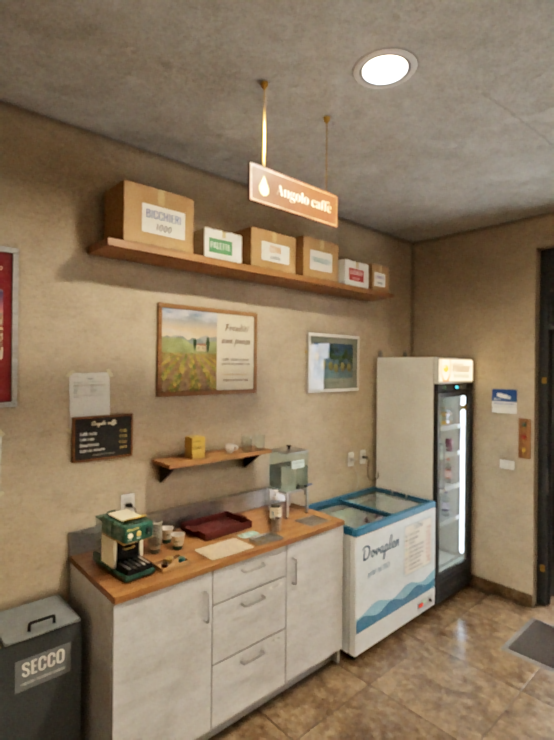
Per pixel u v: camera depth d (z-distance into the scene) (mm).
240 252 2746
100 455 2417
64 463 2312
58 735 1997
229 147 2542
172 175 2709
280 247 2949
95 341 2412
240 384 3048
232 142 2485
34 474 2220
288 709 2531
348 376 3804
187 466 2790
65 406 2314
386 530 3111
